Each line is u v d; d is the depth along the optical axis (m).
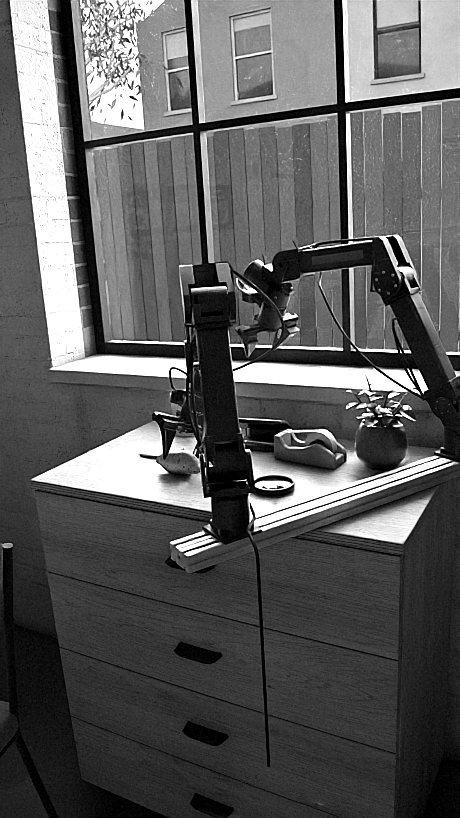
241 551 1.046
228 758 1.373
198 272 1.153
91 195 2.058
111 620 1.431
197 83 1.790
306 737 1.256
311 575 1.154
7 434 2.205
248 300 1.586
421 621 1.250
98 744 1.574
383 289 1.304
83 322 2.132
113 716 1.517
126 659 1.442
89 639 1.484
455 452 1.307
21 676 2.163
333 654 1.175
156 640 1.381
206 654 1.302
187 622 1.325
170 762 1.465
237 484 1.060
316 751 1.253
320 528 1.124
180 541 1.041
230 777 1.388
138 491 1.334
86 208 2.068
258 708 1.295
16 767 1.776
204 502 1.261
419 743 1.350
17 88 1.821
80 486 1.378
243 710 1.315
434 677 1.433
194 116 1.814
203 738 1.347
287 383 1.632
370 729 1.179
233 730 1.344
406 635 1.145
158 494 1.312
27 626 2.431
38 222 1.927
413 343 1.309
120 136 1.943
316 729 1.243
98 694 1.521
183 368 1.881
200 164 1.843
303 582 1.166
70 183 2.029
